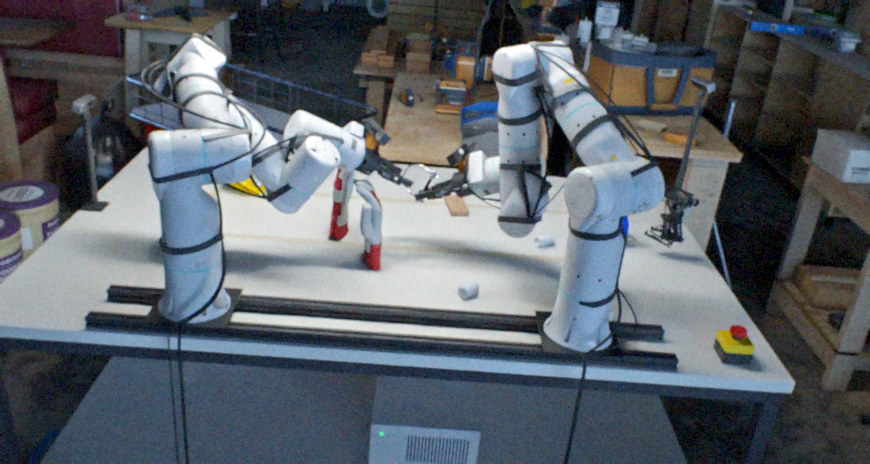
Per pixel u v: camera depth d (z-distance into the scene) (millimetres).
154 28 4859
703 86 2375
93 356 2975
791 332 3599
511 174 1921
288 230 2275
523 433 2423
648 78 3169
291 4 10411
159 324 1707
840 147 3175
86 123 2182
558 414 2524
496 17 10994
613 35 4323
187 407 2399
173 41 5108
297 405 2453
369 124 2005
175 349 1750
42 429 2585
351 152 1994
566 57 1848
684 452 2757
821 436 2908
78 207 4091
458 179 2106
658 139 2978
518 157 1899
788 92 5700
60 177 4072
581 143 1725
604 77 3201
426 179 2748
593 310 1724
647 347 1857
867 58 4930
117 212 2287
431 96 3835
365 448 2299
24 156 4075
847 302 3394
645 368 1774
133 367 2560
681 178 2524
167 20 4990
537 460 2315
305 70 7327
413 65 4356
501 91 1847
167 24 4877
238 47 7965
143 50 5213
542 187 1927
